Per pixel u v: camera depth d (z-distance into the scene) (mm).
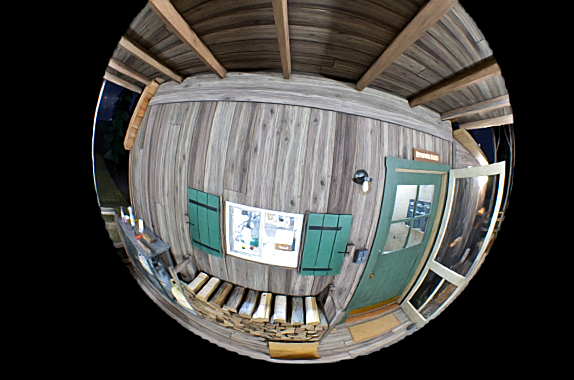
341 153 1110
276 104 1134
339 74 1134
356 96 1175
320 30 648
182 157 1039
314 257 951
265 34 705
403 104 1200
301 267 933
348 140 1125
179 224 950
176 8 242
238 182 1046
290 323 523
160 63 690
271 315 595
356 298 907
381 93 1196
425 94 942
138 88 977
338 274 978
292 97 1128
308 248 960
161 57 649
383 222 1034
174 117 1078
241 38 724
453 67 465
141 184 947
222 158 1062
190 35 512
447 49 369
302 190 1065
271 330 470
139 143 1008
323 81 1176
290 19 574
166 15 210
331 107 1133
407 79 903
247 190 1046
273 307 712
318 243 969
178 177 1013
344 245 973
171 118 1076
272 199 1051
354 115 1154
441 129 1207
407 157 1137
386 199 1060
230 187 1037
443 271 545
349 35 644
